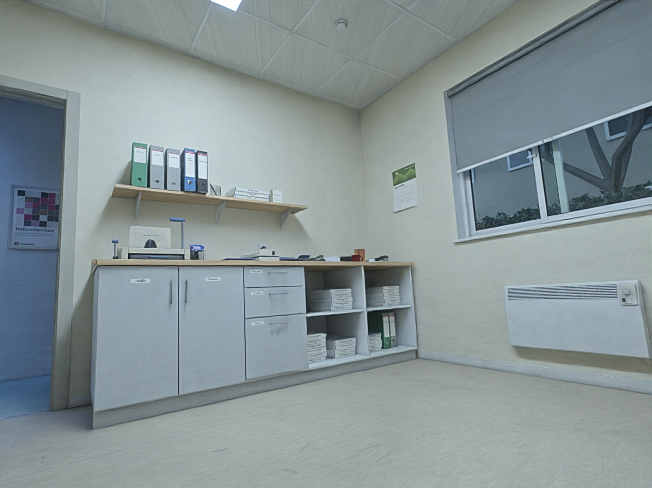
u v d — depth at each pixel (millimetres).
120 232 2550
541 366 2405
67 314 2302
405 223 3460
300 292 2590
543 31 2472
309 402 2098
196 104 3001
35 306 3407
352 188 3870
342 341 2903
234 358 2252
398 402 2013
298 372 2549
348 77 3441
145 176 2443
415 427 1640
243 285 2368
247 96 3289
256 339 2352
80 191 2448
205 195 2667
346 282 3153
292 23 2723
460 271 2945
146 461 1437
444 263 3076
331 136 3801
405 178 3475
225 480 1253
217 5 2522
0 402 2483
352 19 2714
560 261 2337
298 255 3365
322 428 1685
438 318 3110
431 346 3162
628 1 2133
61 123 3727
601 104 2218
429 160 3245
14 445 1686
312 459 1376
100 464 1433
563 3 2375
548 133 2463
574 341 2190
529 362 2477
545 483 1135
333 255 3599
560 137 2397
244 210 3116
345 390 2313
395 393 2190
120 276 1959
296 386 2478
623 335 1995
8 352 3256
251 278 2391
